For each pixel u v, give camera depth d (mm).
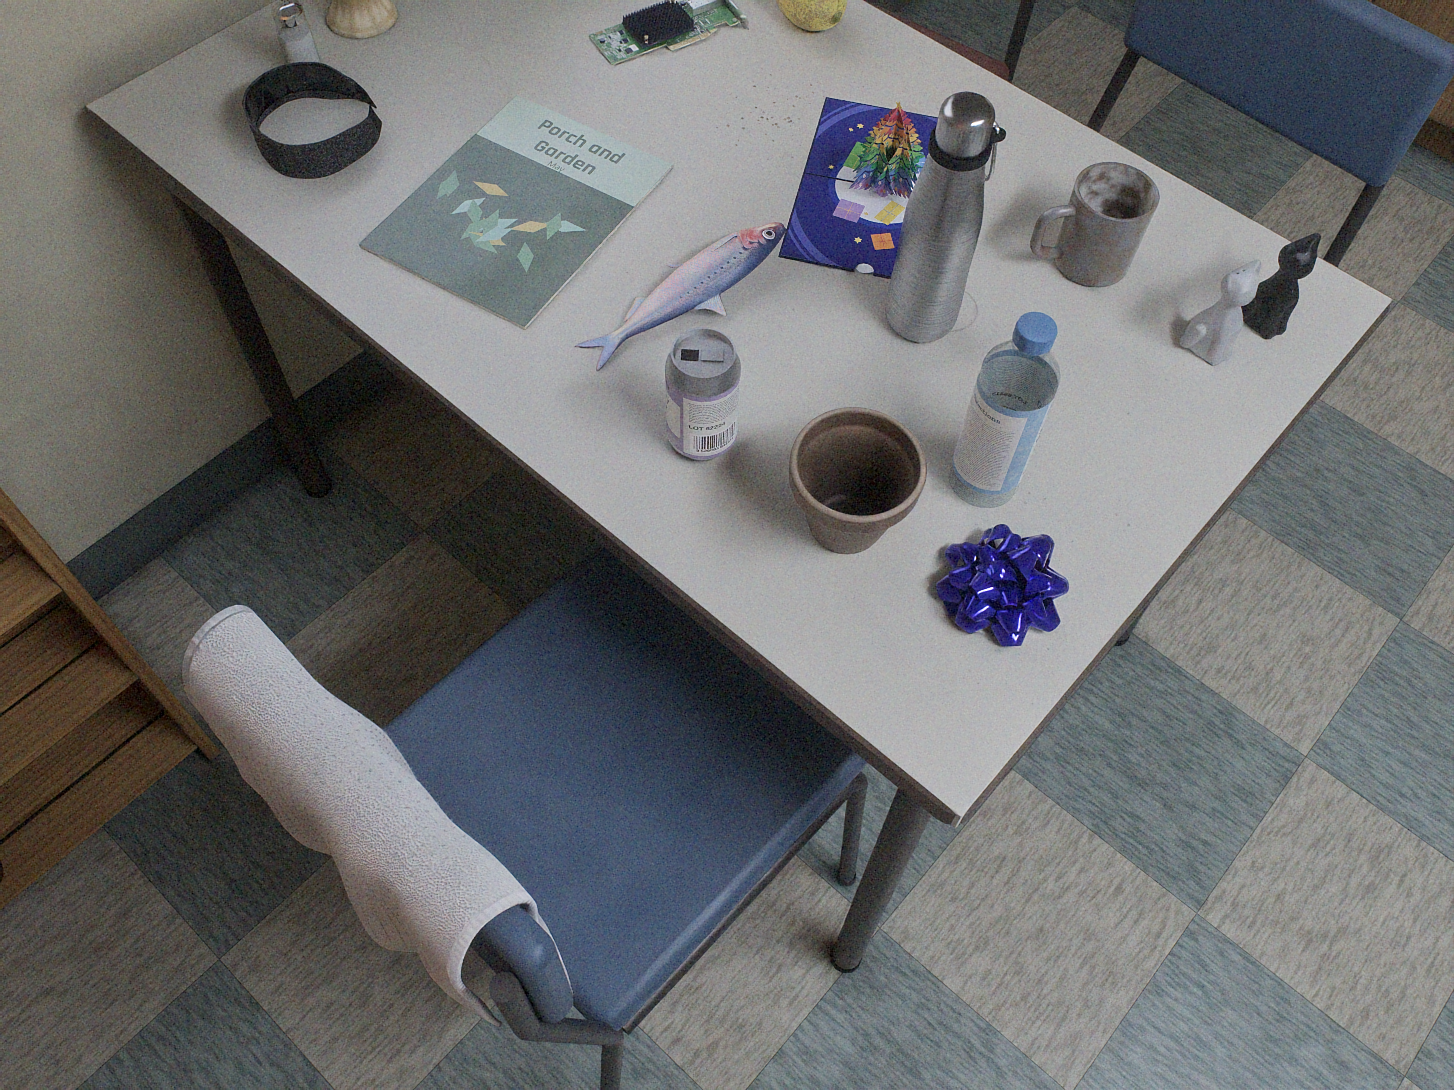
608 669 1337
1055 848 1739
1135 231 1212
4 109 1345
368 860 878
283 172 1324
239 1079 1555
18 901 1659
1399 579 1983
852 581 1091
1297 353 1241
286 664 932
